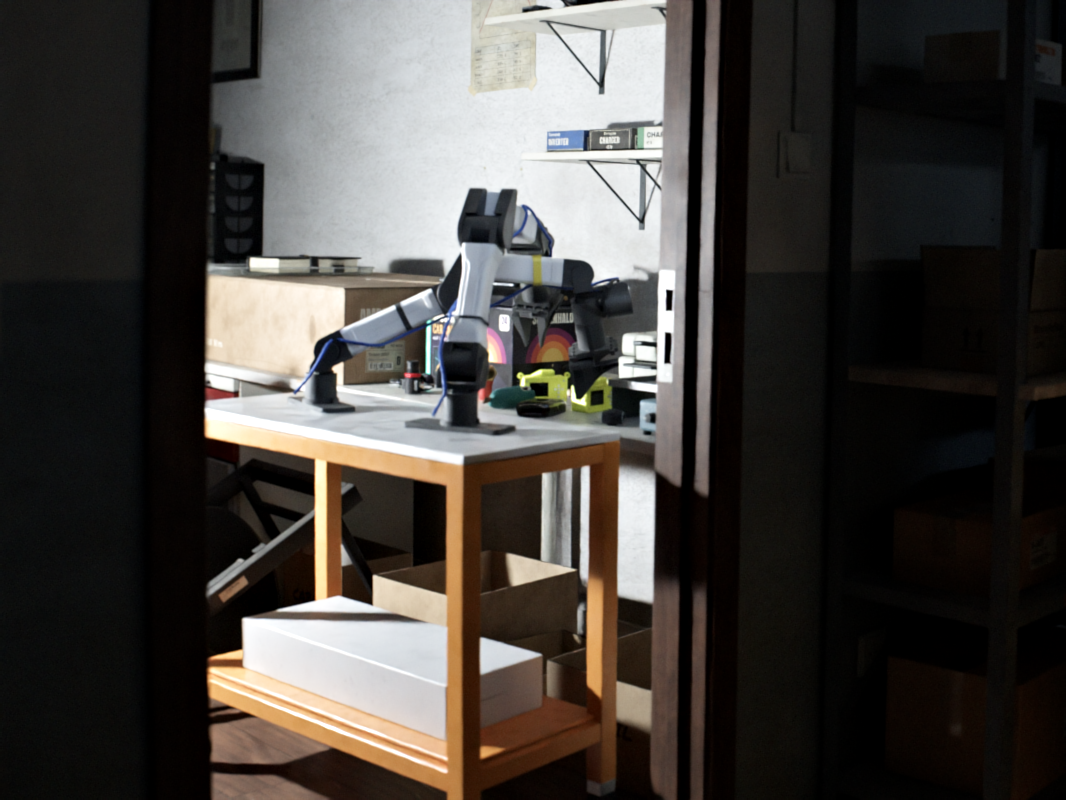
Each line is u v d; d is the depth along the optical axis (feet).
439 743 7.521
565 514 12.227
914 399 8.755
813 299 7.911
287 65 15.158
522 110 12.573
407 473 7.350
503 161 12.746
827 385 8.043
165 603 4.893
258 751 9.030
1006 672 7.267
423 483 13.563
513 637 10.346
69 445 4.644
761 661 7.659
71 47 4.600
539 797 8.540
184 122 4.900
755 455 7.559
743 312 7.374
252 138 15.643
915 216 8.689
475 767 7.214
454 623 7.151
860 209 8.233
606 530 8.040
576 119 12.110
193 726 4.985
